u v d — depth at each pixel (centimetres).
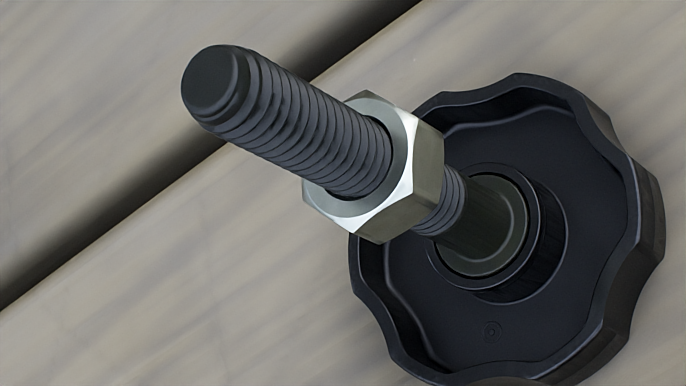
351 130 11.9
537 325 14.9
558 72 15.9
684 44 15.1
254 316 17.5
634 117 15.2
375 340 16.4
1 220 20.9
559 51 16.0
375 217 12.4
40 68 21.3
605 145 14.4
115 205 20.2
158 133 19.5
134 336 18.6
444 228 13.7
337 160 11.9
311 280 17.1
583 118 14.6
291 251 17.4
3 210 20.9
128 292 18.9
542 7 16.3
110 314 18.9
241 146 11.3
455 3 17.0
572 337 14.6
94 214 20.3
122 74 20.2
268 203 17.9
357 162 12.1
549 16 16.2
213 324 17.8
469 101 15.5
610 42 15.6
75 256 19.8
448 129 16.2
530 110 15.7
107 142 20.0
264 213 17.9
